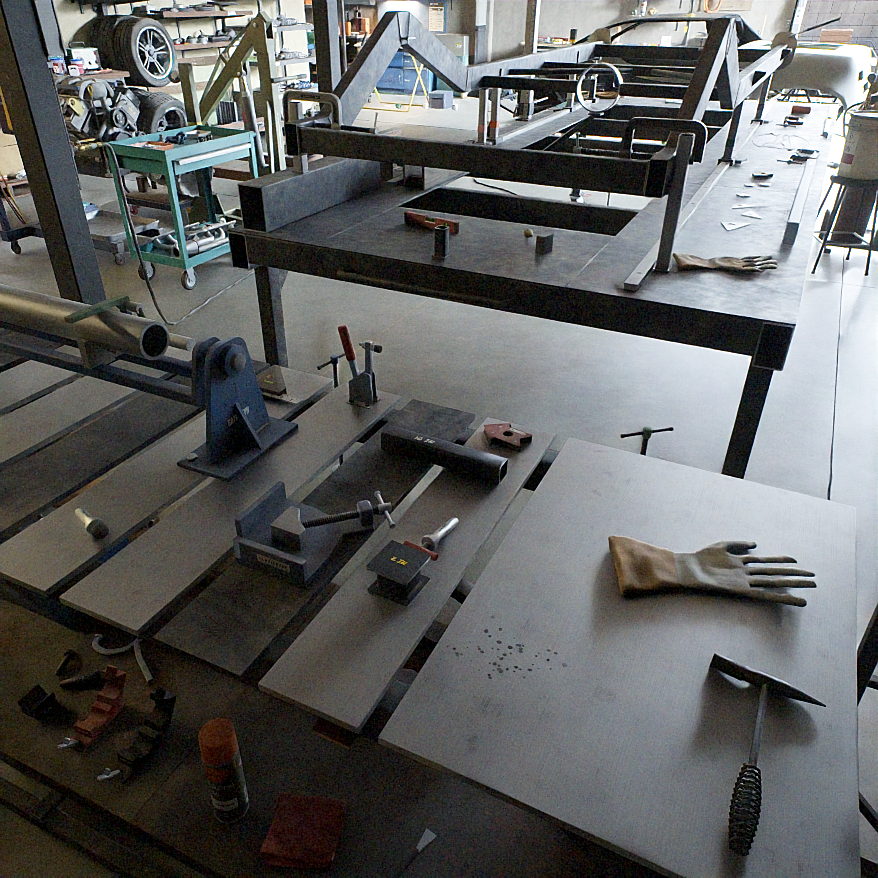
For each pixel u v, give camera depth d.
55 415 1.542
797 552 1.193
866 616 2.348
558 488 1.337
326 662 0.987
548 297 2.108
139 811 1.470
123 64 7.501
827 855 0.781
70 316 1.380
